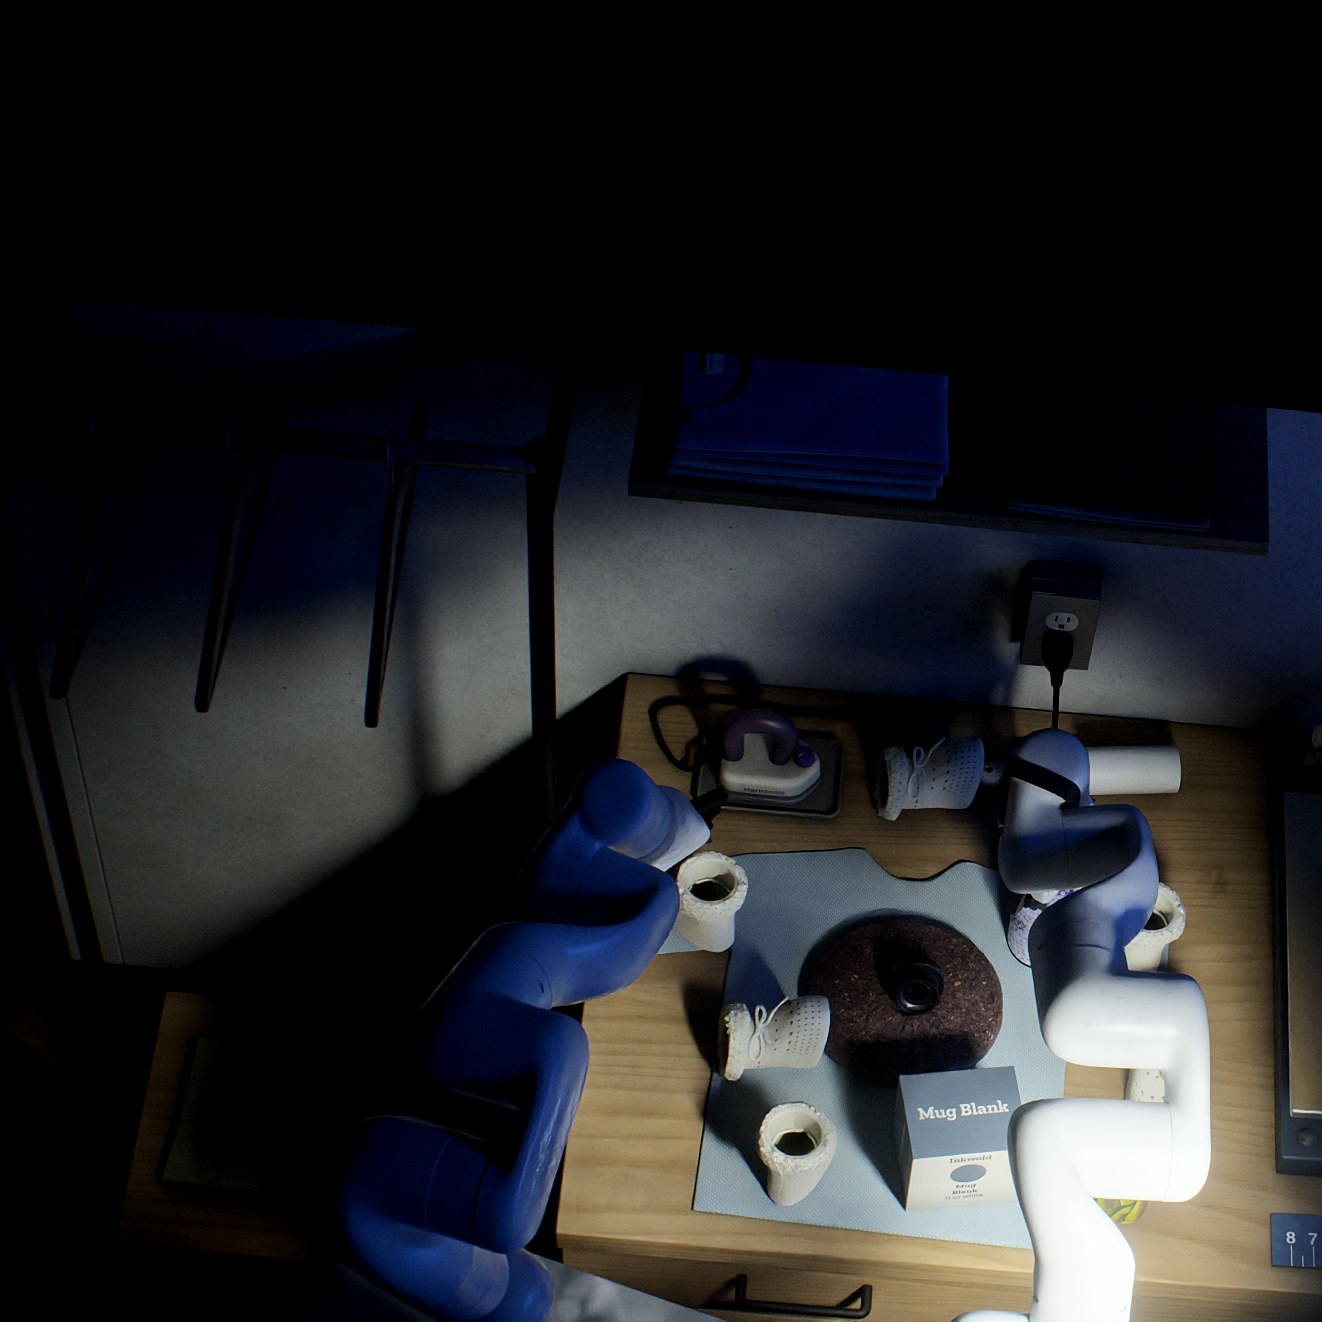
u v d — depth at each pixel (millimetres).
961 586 3392
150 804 3720
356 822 3744
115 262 515
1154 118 471
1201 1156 2711
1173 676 3511
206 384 3142
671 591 3402
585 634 3461
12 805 3722
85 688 3541
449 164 482
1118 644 3468
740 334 537
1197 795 3516
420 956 3973
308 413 3178
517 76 464
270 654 3491
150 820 3746
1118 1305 2676
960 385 3062
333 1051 3917
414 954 3969
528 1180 2466
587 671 3512
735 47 461
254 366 3122
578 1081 2520
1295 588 3390
